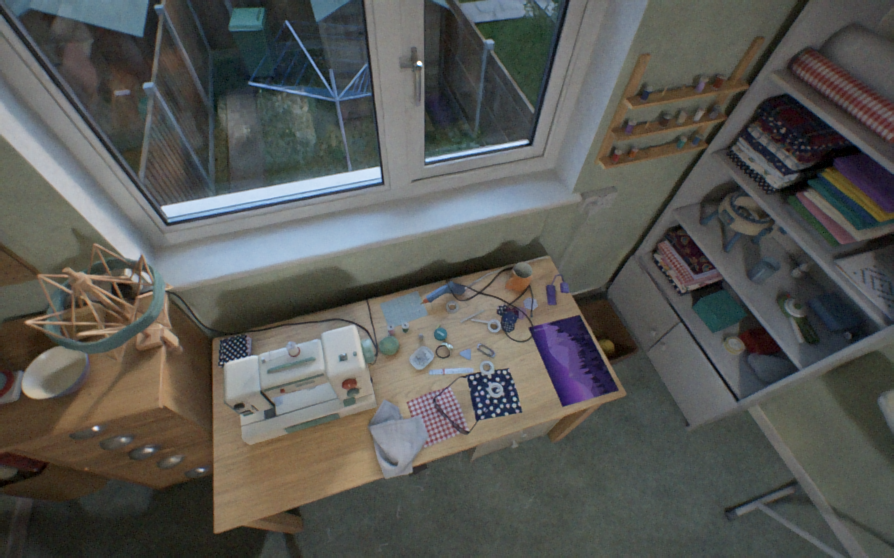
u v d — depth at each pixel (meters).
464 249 1.719
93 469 1.402
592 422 2.072
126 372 1.167
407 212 1.547
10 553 1.636
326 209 1.510
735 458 2.003
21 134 0.915
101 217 1.141
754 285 1.630
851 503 1.755
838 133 1.304
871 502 1.677
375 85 1.193
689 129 1.543
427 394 1.375
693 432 2.064
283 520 1.533
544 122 1.524
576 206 1.715
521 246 1.838
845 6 1.200
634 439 2.034
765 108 1.401
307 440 1.281
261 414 1.247
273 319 1.698
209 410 1.480
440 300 1.581
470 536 1.781
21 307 1.240
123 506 1.792
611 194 1.664
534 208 1.591
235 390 1.077
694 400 1.937
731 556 1.778
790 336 1.509
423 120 1.353
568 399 1.385
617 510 1.858
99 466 1.393
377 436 1.279
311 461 1.249
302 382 1.127
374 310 1.546
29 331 1.224
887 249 1.320
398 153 1.407
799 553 1.794
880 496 1.640
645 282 2.078
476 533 1.788
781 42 1.257
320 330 1.491
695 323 1.912
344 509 1.818
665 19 1.129
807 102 1.242
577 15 1.226
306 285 1.584
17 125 0.909
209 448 1.571
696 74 1.330
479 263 1.843
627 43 1.171
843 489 1.773
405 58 1.148
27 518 1.743
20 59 0.892
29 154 0.925
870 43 1.213
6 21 0.847
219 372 1.390
